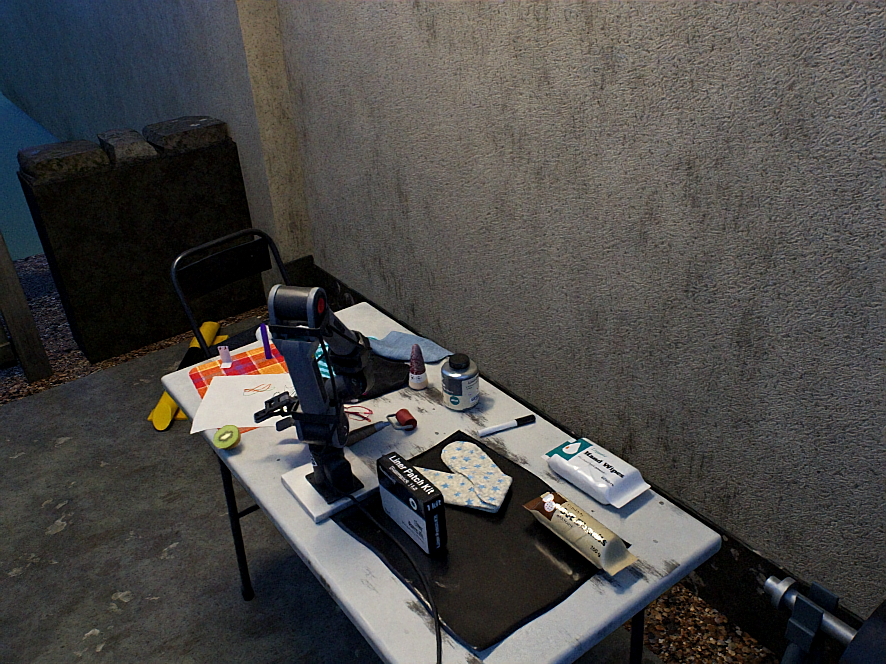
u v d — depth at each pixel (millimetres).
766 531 1909
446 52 2284
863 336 1533
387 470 1398
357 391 1576
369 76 2669
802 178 1523
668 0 1630
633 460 2223
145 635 2171
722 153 1647
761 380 1765
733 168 1638
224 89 3369
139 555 2435
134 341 3535
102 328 3424
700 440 1983
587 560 1348
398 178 2742
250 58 3086
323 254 3486
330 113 2985
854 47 1367
